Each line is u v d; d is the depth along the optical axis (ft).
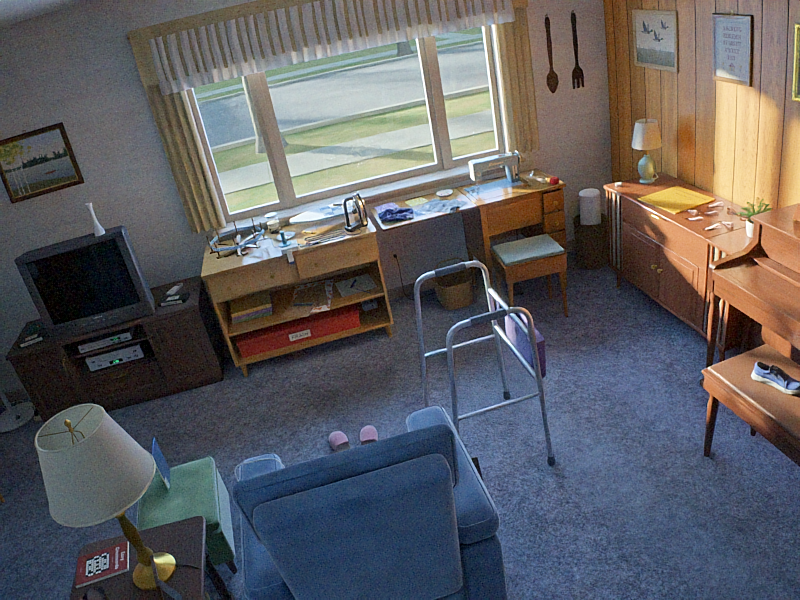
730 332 9.874
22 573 8.822
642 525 7.917
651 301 12.839
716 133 10.782
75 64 11.116
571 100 13.926
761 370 7.498
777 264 8.550
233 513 9.462
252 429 11.335
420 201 13.360
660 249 11.185
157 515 7.973
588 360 11.427
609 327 12.268
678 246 10.592
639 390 10.390
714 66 10.231
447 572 5.939
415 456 5.119
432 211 12.681
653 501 8.235
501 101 13.652
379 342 13.321
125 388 12.381
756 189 10.152
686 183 11.974
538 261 12.148
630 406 10.076
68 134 11.629
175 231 13.027
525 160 13.981
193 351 12.393
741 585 6.782
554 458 9.211
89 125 11.666
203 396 12.597
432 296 14.760
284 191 13.486
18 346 11.607
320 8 11.564
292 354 13.497
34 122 11.356
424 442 5.134
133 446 5.559
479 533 6.121
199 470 8.665
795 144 8.969
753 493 7.952
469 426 10.395
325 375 12.540
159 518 7.909
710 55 10.295
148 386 12.474
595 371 11.093
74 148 11.773
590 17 13.174
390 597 5.946
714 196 11.169
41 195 11.981
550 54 13.281
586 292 13.659
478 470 7.506
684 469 8.625
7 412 13.099
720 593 6.761
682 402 9.902
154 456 8.211
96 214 12.442
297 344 13.007
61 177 11.912
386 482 4.865
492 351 12.267
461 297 13.892
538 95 13.688
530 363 8.944
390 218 12.515
